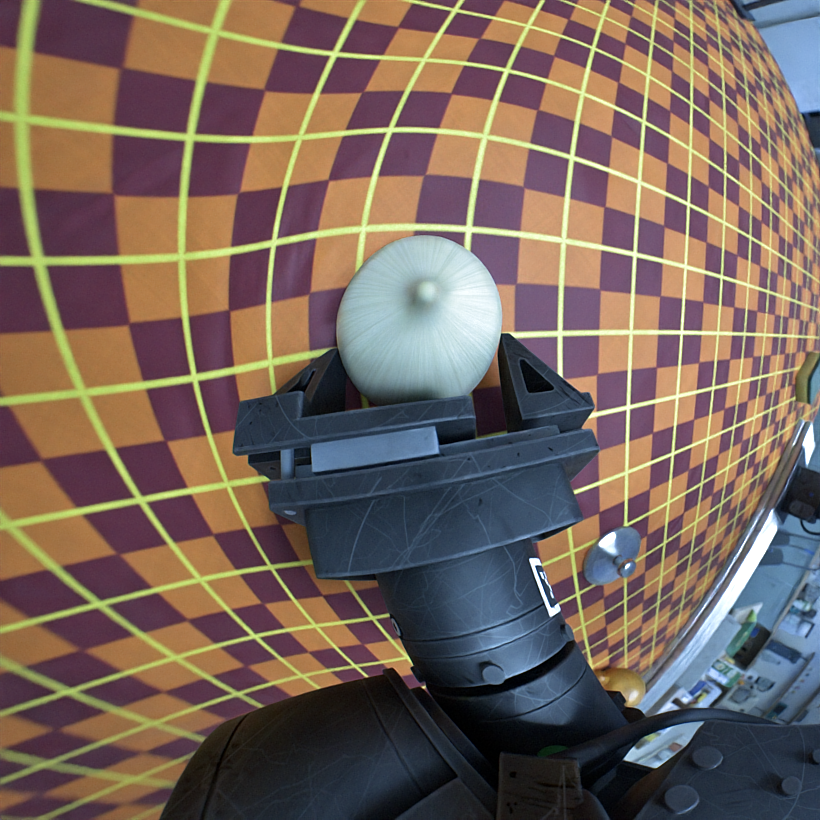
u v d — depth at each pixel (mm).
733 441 377
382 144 73
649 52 158
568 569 220
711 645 900
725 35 211
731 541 466
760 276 348
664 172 208
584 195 168
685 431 295
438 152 99
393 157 82
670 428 277
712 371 308
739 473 416
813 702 1618
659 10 139
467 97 94
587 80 138
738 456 399
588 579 232
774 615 2302
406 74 58
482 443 78
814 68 850
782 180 360
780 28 687
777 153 340
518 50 95
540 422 115
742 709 1896
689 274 254
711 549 414
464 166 112
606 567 241
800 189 413
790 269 416
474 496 65
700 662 858
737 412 368
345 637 74
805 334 515
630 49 146
